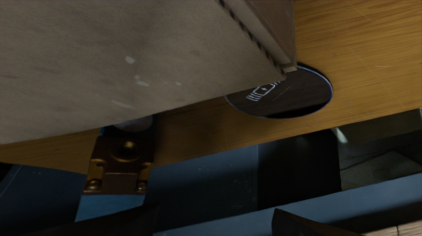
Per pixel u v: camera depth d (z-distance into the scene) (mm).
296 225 180
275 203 800
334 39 303
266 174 789
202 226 546
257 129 410
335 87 366
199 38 131
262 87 330
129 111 160
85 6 111
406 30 310
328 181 1232
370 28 299
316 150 1176
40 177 798
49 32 118
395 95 403
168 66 140
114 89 145
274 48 150
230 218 547
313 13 273
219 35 132
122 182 273
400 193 538
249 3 130
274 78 161
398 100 415
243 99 341
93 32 119
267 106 360
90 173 271
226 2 124
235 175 754
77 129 165
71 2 109
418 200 530
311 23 282
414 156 2666
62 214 754
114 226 126
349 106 405
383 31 306
